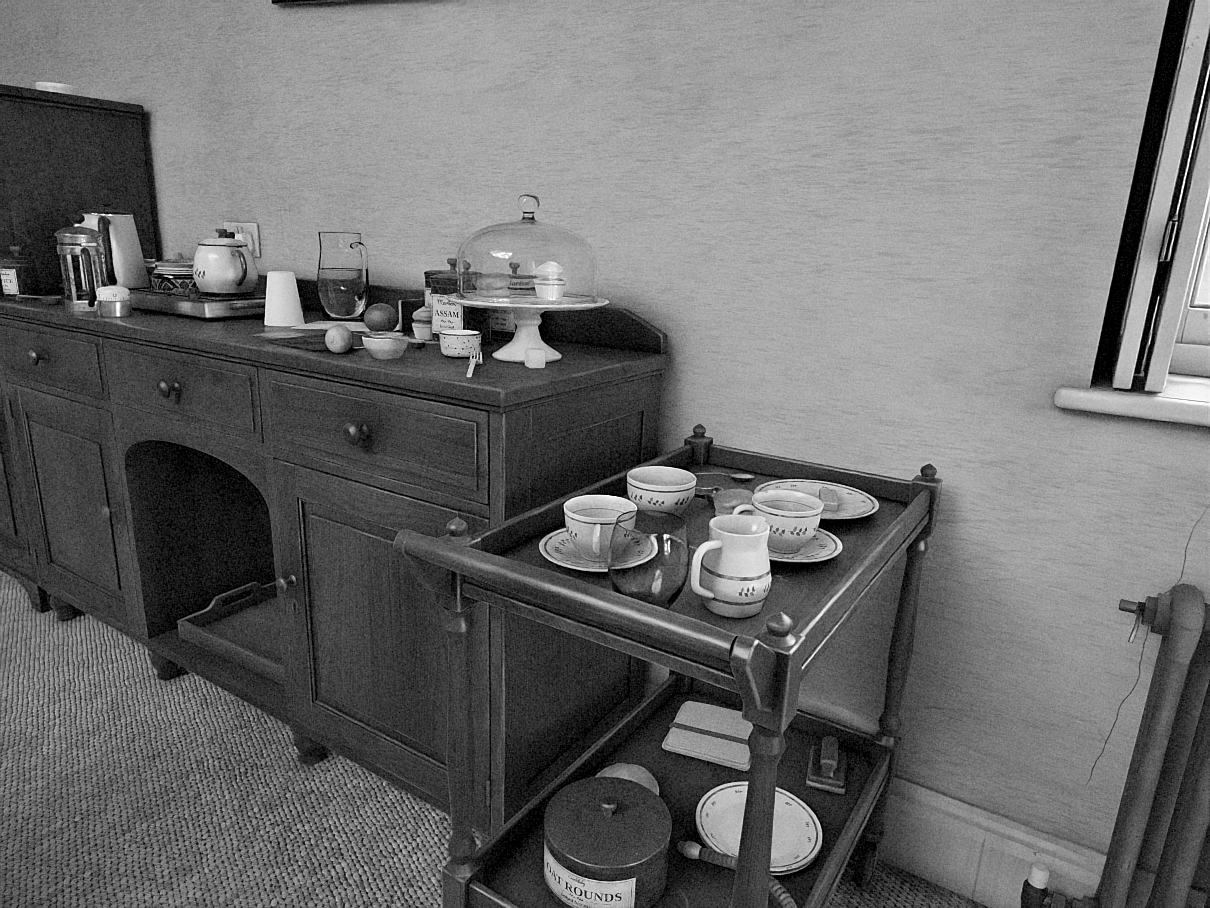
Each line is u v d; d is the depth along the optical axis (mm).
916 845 1416
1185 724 1164
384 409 1251
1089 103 1071
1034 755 1291
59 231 1750
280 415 1403
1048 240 1130
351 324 1723
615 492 1206
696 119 1377
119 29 2247
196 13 2048
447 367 1240
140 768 1631
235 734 1750
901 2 1168
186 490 1901
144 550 1842
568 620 832
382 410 1254
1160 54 1133
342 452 1330
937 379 1251
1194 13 991
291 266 2053
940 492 1222
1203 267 1278
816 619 776
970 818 1357
